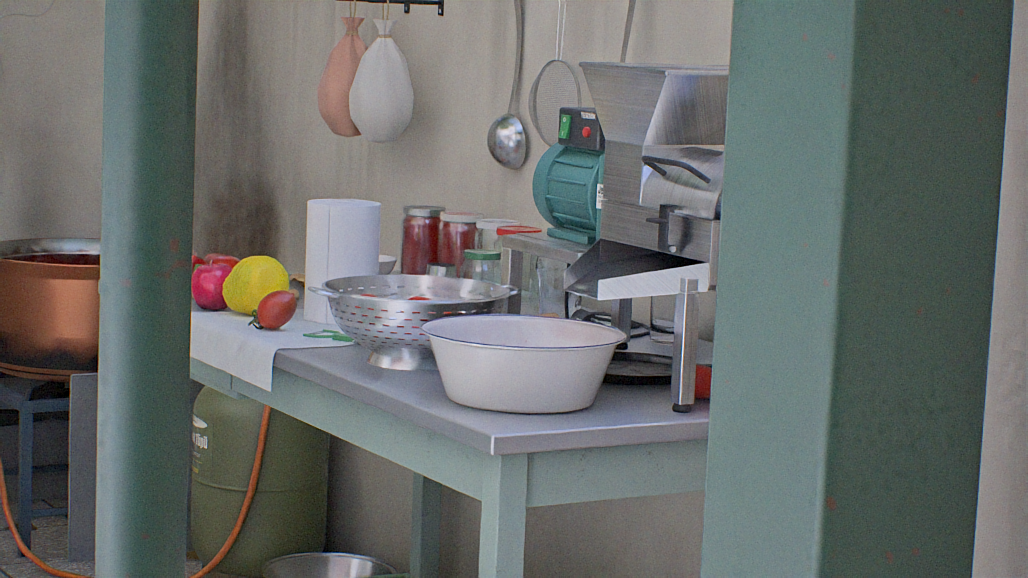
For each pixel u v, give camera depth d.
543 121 4.247
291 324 3.748
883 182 0.311
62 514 5.128
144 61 0.265
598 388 3.130
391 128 4.506
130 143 0.267
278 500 4.824
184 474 0.276
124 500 0.273
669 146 3.257
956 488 0.326
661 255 3.367
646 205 3.232
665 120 3.194
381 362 3.392
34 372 5.119
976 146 0.319
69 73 5.664
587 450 3.045
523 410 3.061
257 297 3.764
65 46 5.648
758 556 0.328
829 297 0.312
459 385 3.087
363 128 4.518
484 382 3.055
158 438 0.272
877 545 0.320
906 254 0.315
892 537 0.322
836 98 0.309
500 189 4.397
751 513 0.329
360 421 3.341
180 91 0.268
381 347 3.358
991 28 0.317
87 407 5.039
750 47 0.326
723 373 0.334
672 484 3.125
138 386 0.271
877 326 0.315
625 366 3.459
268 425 4.794
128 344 0.270
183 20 0.267
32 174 5.653
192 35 0.268
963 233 0.320
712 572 0.338
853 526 0.318
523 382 3.041
